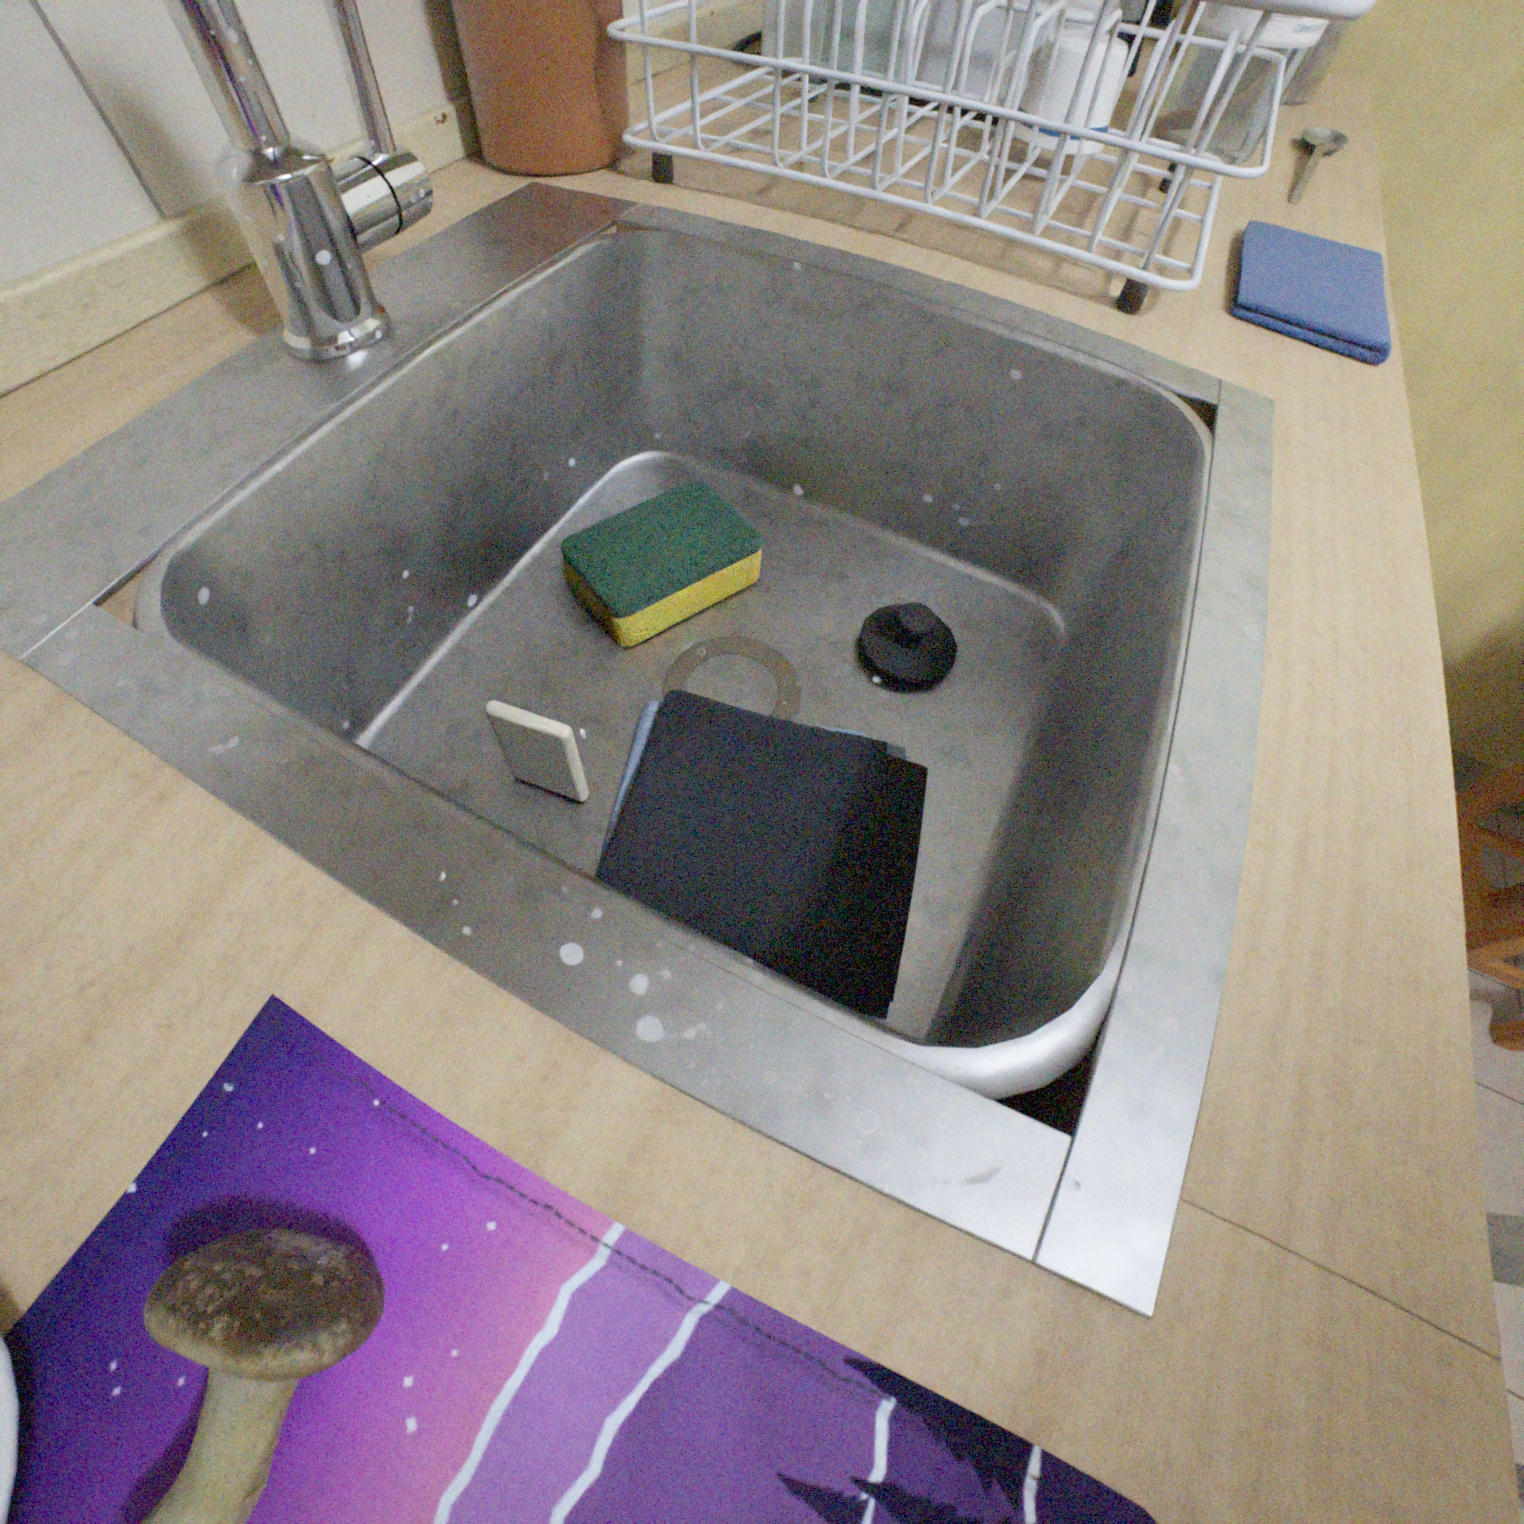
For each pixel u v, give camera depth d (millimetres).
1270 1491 118
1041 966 207
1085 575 384
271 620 277
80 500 236
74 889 166
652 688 379
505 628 396
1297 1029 162
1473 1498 119
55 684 195
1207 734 203
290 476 257
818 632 403
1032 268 365
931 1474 117
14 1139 137
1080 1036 159
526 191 384
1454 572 992
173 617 220
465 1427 117
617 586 371
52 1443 113
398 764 350
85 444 258
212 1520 99
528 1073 153
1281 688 218
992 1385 125
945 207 404
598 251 353
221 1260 108
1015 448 362
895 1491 115
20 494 237
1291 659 225
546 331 351
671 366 419
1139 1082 153
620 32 336
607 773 353
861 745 354
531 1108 149
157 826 176
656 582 373
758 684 383
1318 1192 143
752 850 327
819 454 423
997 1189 141
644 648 392
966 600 421
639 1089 152
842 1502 114
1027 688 391
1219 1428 122
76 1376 117
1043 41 432
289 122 329
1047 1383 125
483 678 378
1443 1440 122
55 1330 121
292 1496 111
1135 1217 138
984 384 344
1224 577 238
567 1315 128
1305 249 392
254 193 230
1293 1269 136
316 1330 102
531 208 370
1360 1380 126
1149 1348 128
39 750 186
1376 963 171
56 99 257
